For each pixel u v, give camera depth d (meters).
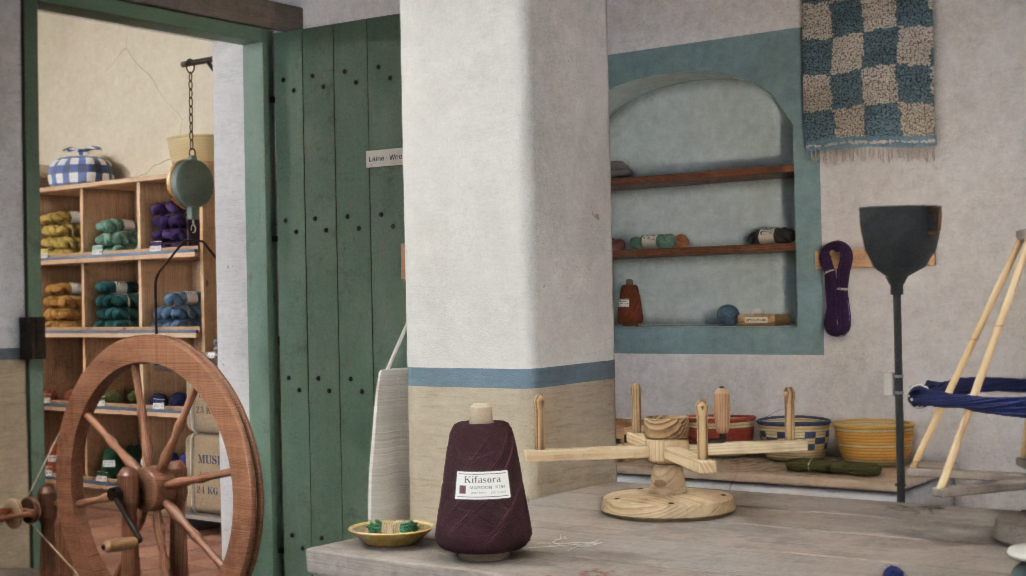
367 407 4.835
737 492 2.310
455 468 1.750
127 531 2.743
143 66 7.546
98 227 7.288
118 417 7.469
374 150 4.809
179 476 2.840
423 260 2.526
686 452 2.011
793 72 5.213
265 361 5.061
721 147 5.688
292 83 5.012
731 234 5.663
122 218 7.519
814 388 5.169
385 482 2.601
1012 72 4.716
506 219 2.409
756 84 5.308
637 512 2.036
